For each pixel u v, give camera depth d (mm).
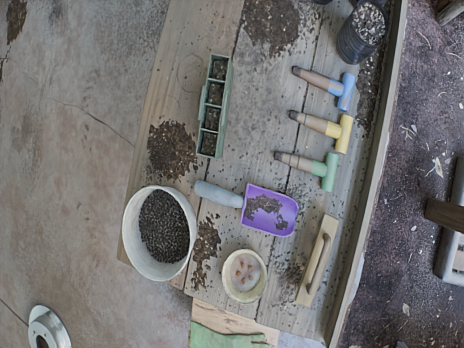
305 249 870
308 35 881
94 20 1504
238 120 875
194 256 869
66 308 1475
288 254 870
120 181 1490
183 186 873
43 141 1492
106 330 1474
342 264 870
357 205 873
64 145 1492
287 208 865
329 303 868
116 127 1494
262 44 878
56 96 1497
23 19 1502
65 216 1486
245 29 879
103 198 1488
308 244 871
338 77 879
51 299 1476
